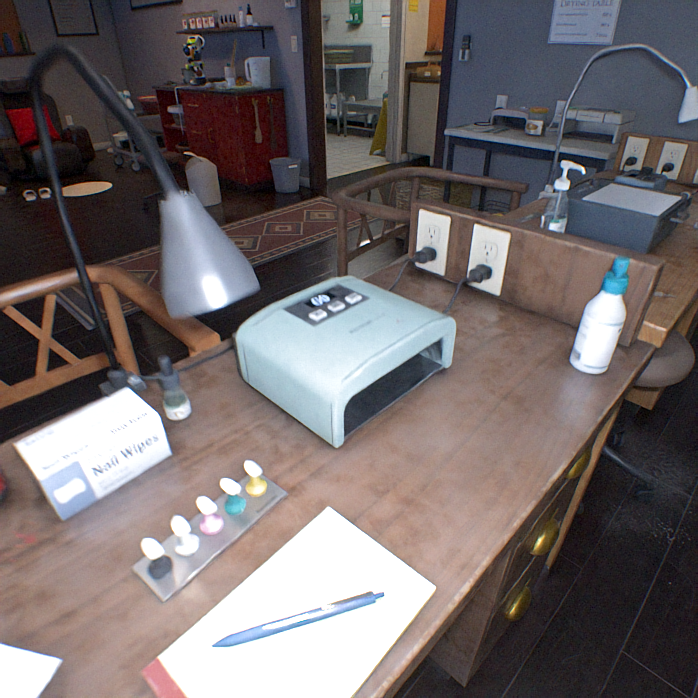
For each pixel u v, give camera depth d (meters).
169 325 0.795
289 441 0.551
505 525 0.453
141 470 0.510
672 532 1.288
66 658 0.352
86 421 0.490
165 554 0.425
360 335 0.560
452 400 0.611
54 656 0.353
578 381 0.641
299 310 0.611
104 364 1.084
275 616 0.374
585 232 1.075
